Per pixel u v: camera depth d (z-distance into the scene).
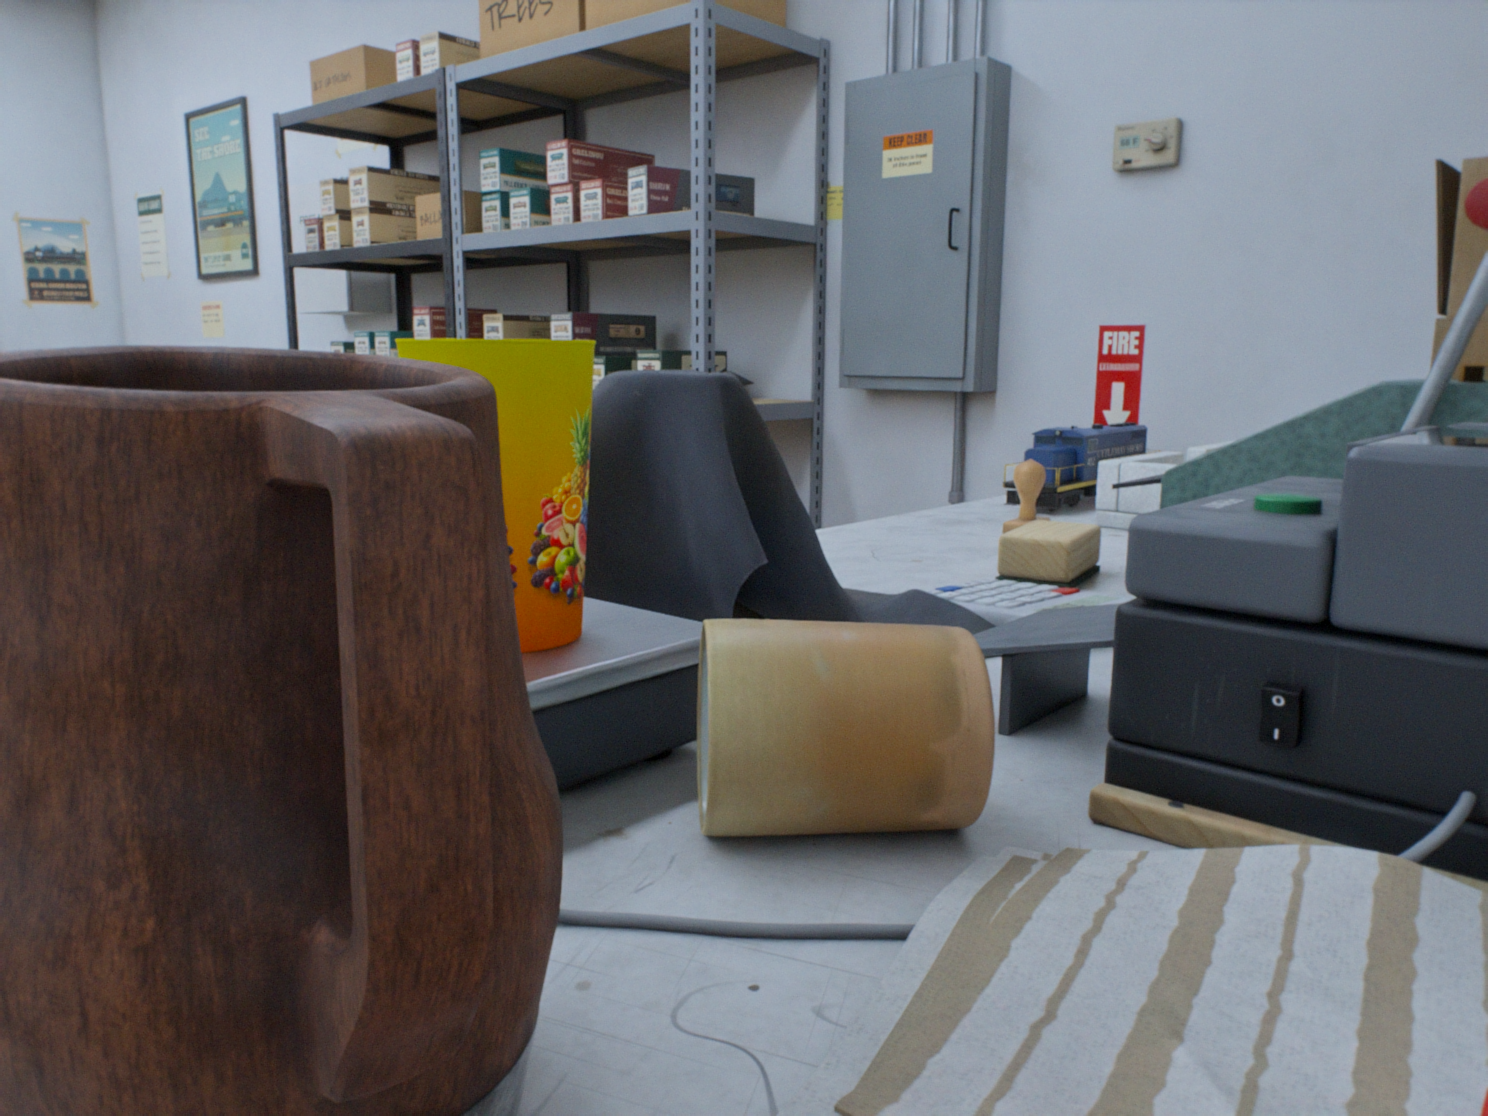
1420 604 0.365
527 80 3.089
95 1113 0.195
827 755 0.386
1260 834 0.395
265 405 0.185
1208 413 2.269
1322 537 0.384
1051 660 0.561
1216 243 2.215
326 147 4.252
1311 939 0.332
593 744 0.452
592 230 2.712
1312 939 0.332
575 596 0.473
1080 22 2.330
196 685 0.191
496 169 2.992
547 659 0.449
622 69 2.963
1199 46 2.186
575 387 0.450
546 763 0.261
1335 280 2.087
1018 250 2.488
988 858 0.401
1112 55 2.297
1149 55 2.249
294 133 4.387
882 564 0.975
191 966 0.190
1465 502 0.353
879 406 2.783
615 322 2.986
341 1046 0.185
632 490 0.652
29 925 0.191
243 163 4.662
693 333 2.540
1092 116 2.341
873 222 2.583
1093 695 0.601
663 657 0.468
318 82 3.538
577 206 2.837
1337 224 2.072
